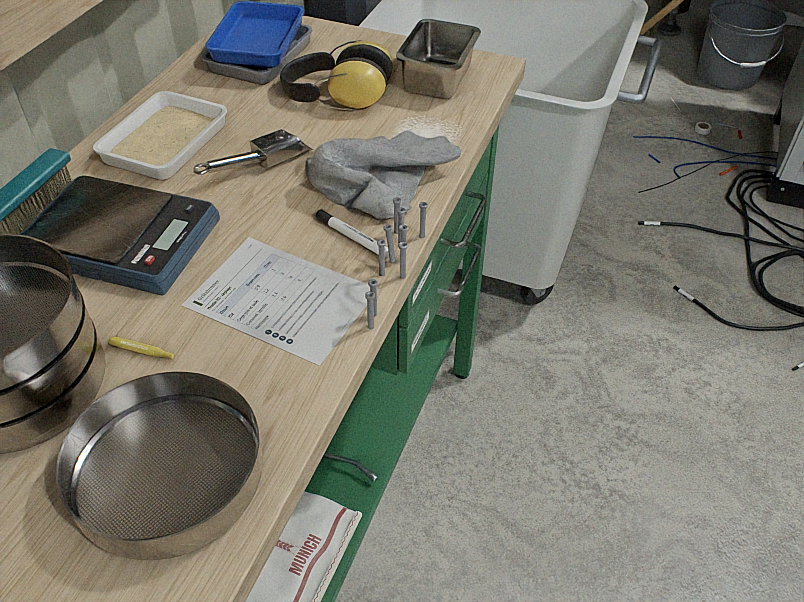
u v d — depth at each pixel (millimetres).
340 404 906
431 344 1885
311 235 1102
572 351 2136
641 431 1956
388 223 1121
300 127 1288
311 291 1024
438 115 1316
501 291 2293
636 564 1713
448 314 2227
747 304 2266
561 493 1833
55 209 1082
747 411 2002
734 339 2172
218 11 1740
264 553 791
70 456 814
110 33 1475
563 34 2115
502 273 2109
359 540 1537
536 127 1735
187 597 741
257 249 1078
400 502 1812
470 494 1828
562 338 2168
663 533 1765
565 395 2032
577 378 2071
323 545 1442
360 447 1680
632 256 2404
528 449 1916
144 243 1042
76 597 740
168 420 873
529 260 2037
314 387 915
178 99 1299
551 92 2236
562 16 2085
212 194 1163
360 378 957
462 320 1905
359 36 1504
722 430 1960
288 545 1431
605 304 2261
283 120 1301
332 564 1443
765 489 1845
